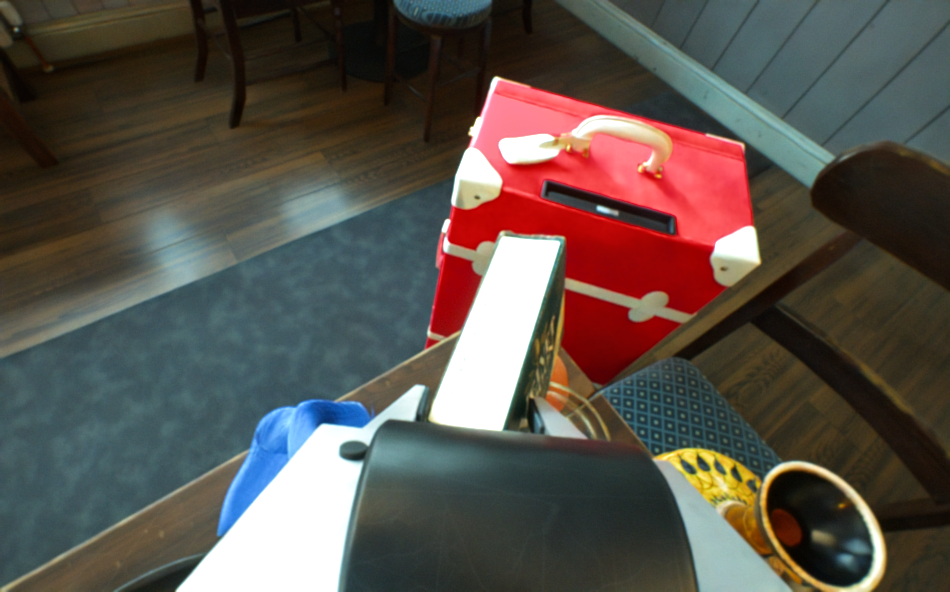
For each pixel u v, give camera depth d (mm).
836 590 192
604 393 758
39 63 1774
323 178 1604
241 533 64
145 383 1159
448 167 1697
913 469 605
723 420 741
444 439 64
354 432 101
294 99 1819
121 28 1835
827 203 560
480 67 1662
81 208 1432
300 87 1863
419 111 1856
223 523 370
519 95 731
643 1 2103
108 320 1239
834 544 214
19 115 1351
